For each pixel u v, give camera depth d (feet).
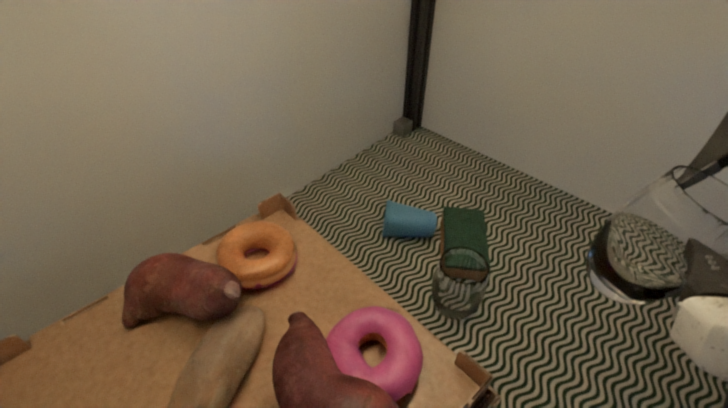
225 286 1.247
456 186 2.920
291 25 2.184
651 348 1.968
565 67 2.427
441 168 3.082
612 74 2.265
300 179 2.872
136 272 1.436
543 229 2.585
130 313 1.449
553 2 2.292
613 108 2.352
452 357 1.387
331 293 1.592
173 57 1.803
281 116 2.450
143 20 1.640
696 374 1.866
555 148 2.742
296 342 1.183
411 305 2.178
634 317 2.098
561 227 2.596
